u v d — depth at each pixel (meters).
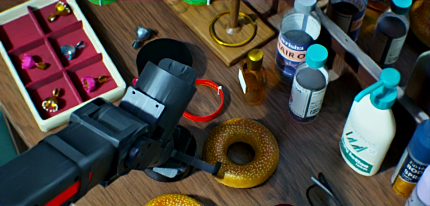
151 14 1.245
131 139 0.787
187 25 1.236
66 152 0.730
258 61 1.092
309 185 1.104
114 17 1.240
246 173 1.074
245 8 1.238
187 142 0.980
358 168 1.102
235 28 1.210
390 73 0.948
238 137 1.111
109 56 1.203
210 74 1.192
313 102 1.099
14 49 1.177
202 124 1.148
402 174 1.056
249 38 1.201
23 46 1.181
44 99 1.154
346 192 1.100
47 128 1.124
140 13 1.246
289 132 1.145
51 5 1.242
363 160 1.079
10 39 1.207
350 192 1.100
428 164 1.007
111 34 1.224
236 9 1.169
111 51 1.208
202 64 1.200
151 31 1.229
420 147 0.984
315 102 1.101
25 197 0.666
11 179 0.679
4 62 1.193
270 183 1.104
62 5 1.216
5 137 1.581
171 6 1.241
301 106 1.111
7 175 0.681
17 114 1.147
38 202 0.675
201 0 1.228
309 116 1.132
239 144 1.133
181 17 1.234
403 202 1.094
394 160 1.127
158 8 1.252
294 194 1.096
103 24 1.233
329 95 1.179
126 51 1.208
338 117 1.160
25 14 1.232
